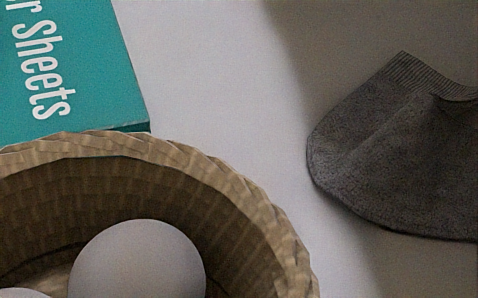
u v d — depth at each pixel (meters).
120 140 0.544
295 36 0.720
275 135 0.666
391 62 0.698
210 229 0.564
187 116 0.672
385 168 0.612
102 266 0.520
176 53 0.704
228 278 0.575
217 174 0.536
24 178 0.547
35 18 0.632
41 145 0.539
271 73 0.698
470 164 0.649
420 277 0.609
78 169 0.554
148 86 0.685
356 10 0.738
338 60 0.708
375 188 0.616
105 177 0.562
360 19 0.733
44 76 0.605
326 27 0.727
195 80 0.691
